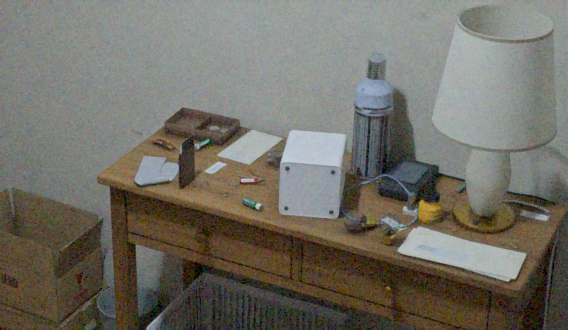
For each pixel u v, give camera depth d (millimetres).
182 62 3131
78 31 3240
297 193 2690
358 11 2849
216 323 3340
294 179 2675
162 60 3157
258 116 3096
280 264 2752
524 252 2601
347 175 2882
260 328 3386
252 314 3272
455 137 2534
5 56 3390
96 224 3367
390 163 2940
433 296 2603
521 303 2671
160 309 3525
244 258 2791
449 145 2888
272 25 2967
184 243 2853
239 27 3012
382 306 2676
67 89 3339
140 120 3271
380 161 2860
